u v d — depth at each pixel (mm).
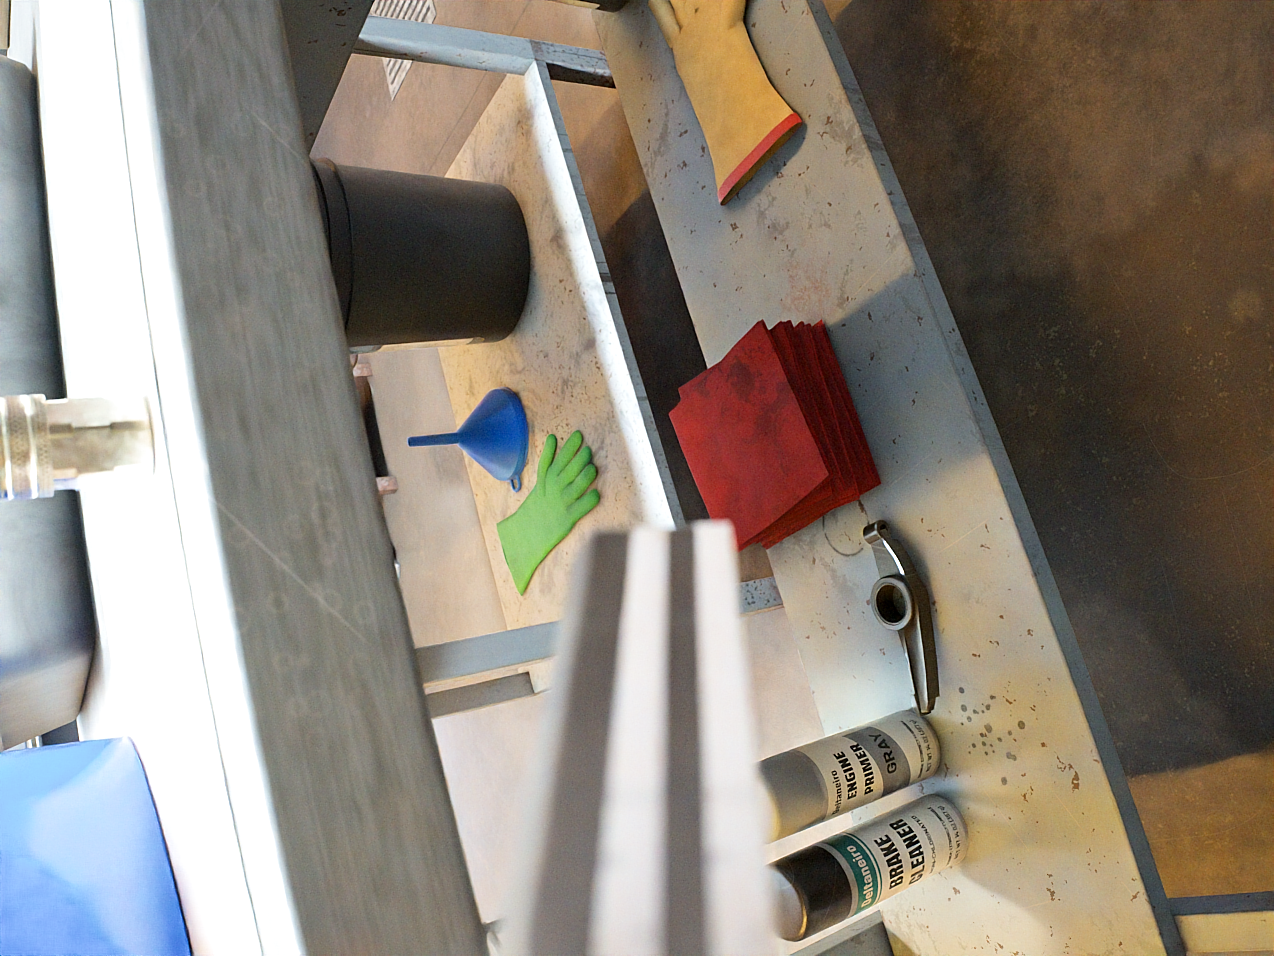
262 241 261
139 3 268
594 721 68
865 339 922
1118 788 759
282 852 211
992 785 847
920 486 885
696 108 1063
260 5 288
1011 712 825
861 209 911
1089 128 965
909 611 877
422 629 2520
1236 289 865
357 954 210
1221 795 912
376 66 2457
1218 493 896
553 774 63
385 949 214
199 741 262
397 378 2503
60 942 310
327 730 225
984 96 1061
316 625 233
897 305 888
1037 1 995
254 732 217
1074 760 779
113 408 273
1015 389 1067
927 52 1115
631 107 1187
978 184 1080
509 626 1688
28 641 479
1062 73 982
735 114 1018
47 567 499
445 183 1486
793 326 947
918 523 891
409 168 2334
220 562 227
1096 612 1010
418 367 2386
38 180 573
